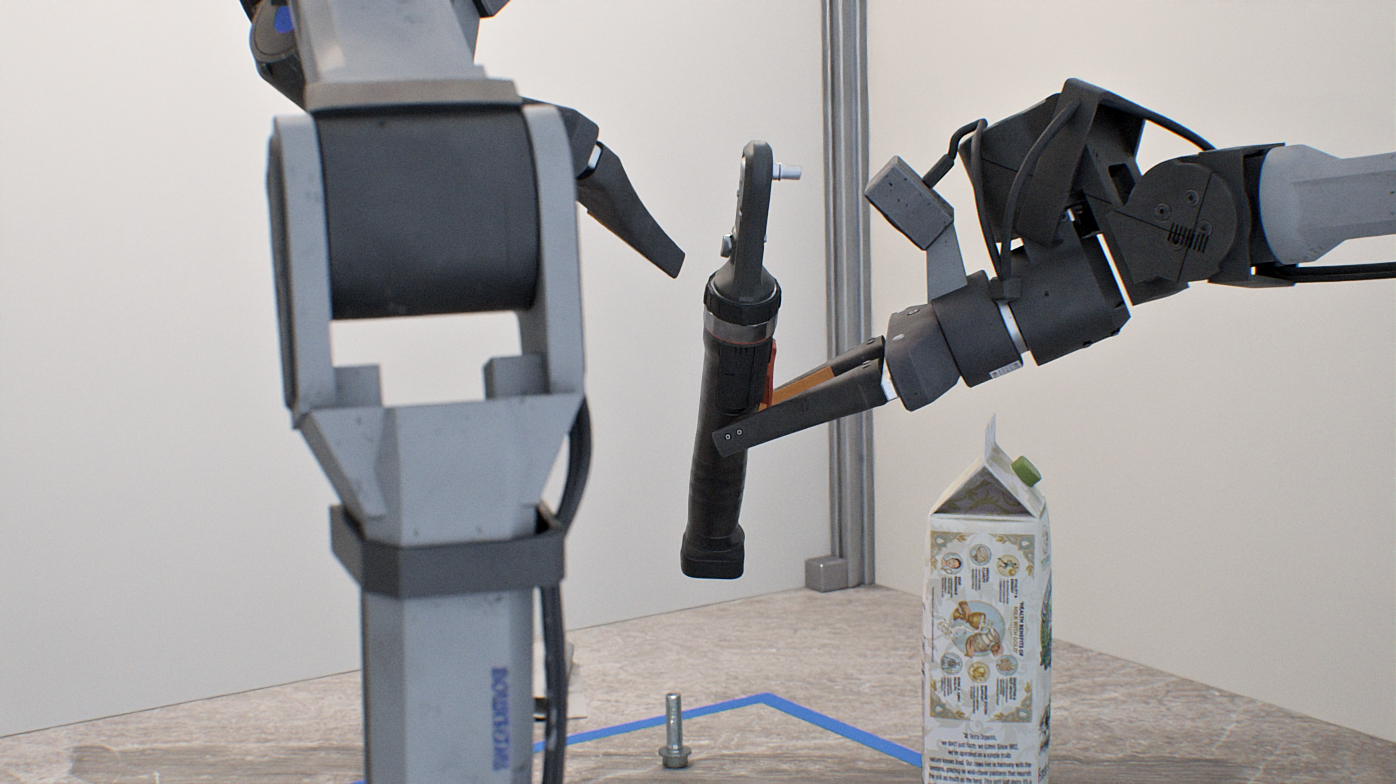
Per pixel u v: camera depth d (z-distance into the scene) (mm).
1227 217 1047
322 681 1828
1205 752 1588
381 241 634
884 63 2005
